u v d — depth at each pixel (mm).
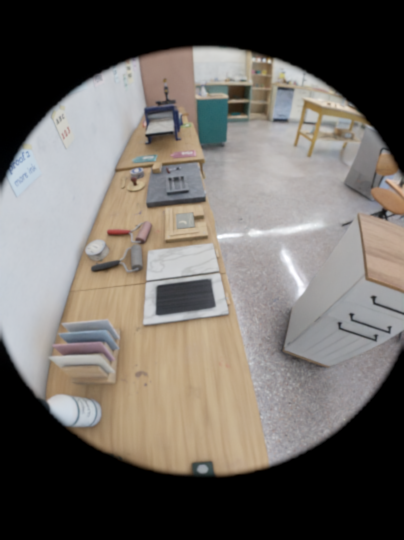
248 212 2075
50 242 554
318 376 1055
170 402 417
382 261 508
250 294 1437
